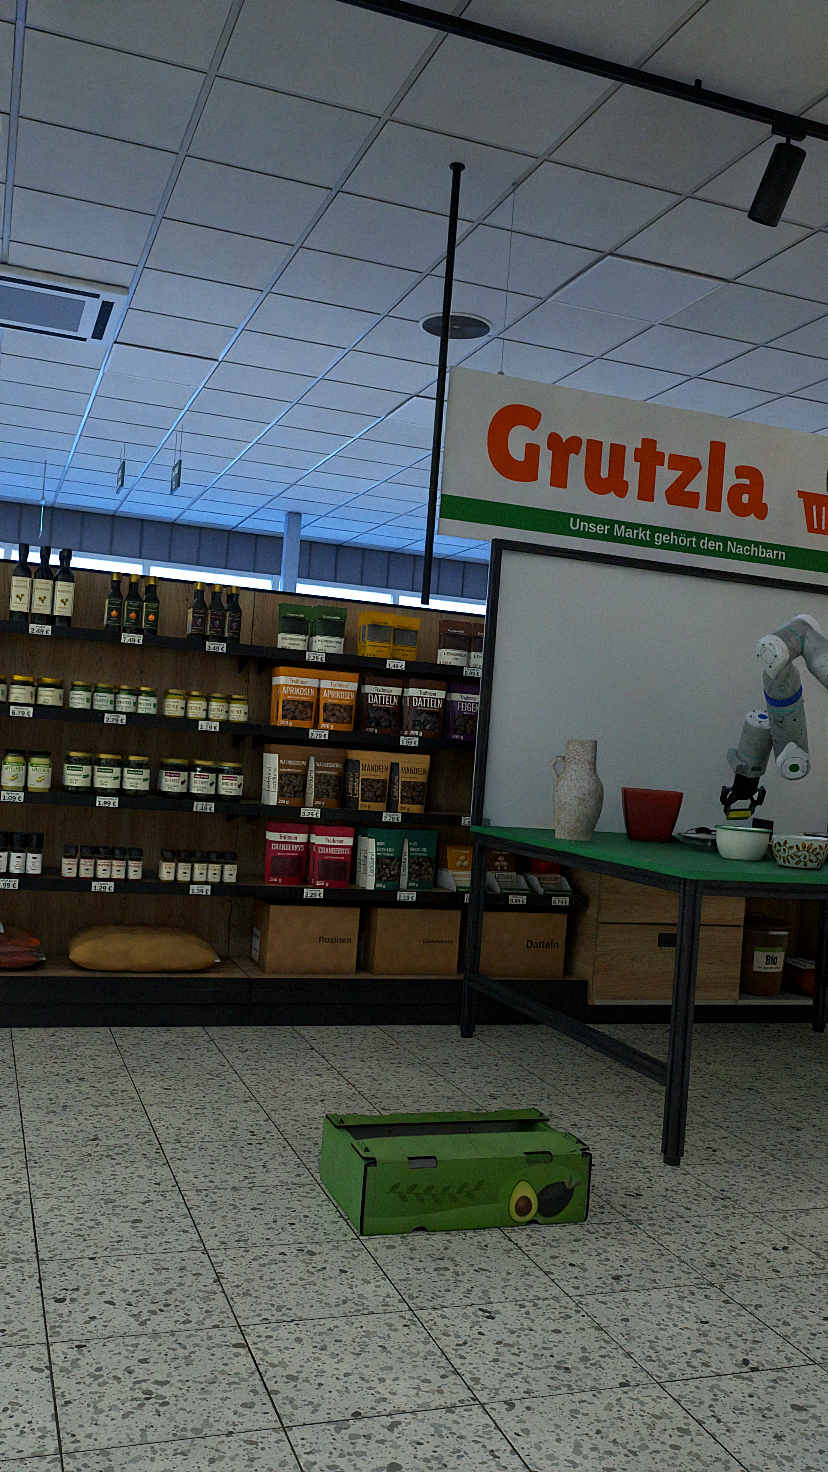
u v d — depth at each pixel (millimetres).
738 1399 1862
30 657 4167
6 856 3824
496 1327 2038
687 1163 2961
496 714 4168
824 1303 2226
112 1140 2821
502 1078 3618
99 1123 2935
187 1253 2238
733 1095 3619
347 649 4543
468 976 4090
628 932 4440
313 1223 2421
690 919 2940
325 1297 2102
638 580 4356
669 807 3911
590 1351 1979
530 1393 1834
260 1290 2110
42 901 4193
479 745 4119
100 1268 2149
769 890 3031
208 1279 2138
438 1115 2704
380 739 4282
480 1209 2452
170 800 4001
